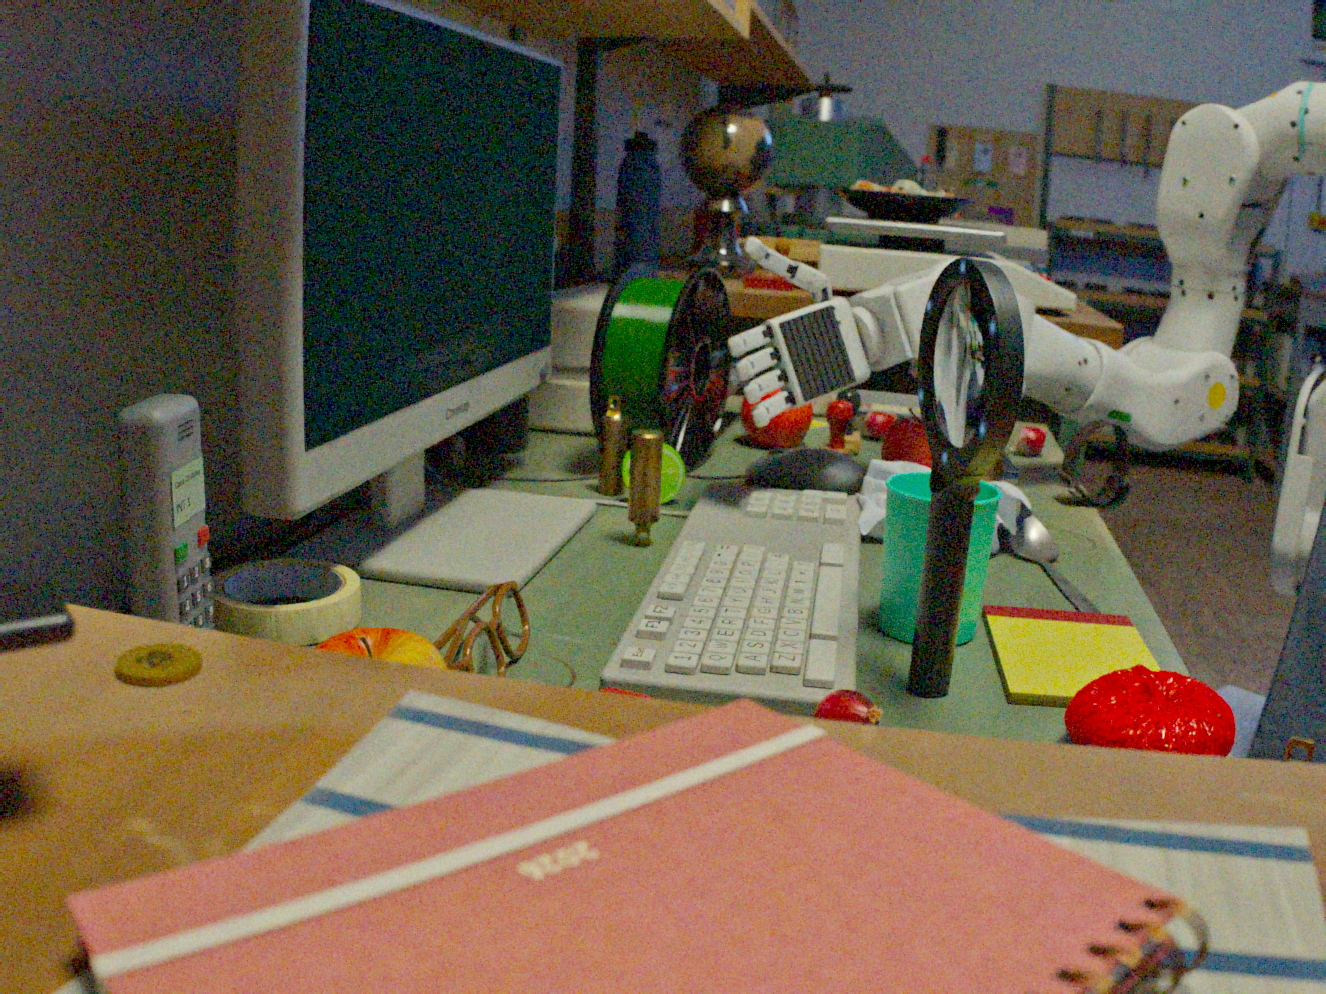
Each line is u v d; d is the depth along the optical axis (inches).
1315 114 39.63
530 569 31.83
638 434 34.50
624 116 79.14
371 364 27.99
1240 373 179.89
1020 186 185.10
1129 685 22.50
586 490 41.61
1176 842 8.07
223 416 34.29
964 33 180.99
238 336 24.32
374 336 27.97
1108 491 42.88
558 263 60.22
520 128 36.67
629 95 79.86
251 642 11.24
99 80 26.02
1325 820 8.36
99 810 7.91
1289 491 44.22
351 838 7.16
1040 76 180.08
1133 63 175.92
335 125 24.50
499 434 46.06
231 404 34.67
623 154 80.06
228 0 31.01
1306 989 6.21
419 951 6.04
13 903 6.63
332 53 23.81
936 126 185.61
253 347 24.28
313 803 8.27
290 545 33.43
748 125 66.55
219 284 33.15
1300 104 40.19
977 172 186.10
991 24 179.59
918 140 187.39
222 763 8.82
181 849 7.56
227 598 26.64
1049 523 40.10
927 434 25.45
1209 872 7.64
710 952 6.16
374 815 7.47
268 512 25.25
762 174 68.12
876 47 184.79
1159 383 44.25
